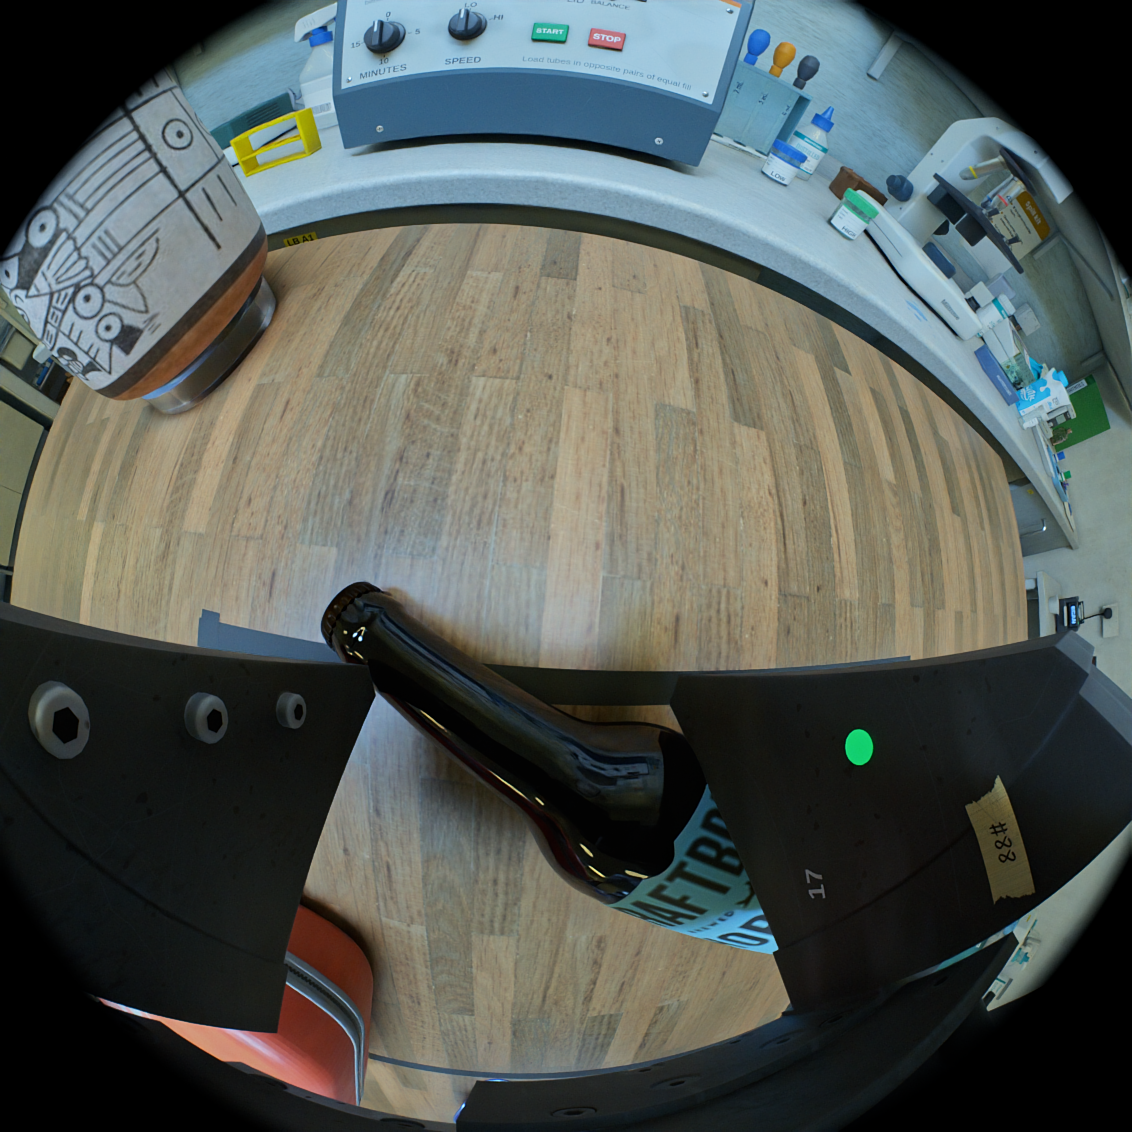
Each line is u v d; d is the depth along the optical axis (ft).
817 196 0.813
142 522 0.339
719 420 0.479
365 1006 0.183
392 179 0.479
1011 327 0.719
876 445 0.536
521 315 0.472
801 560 0.458
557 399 0.451
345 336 0.434
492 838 0.349
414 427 0.421
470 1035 0.254
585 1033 0.277
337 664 0.224
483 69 0.281
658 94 0.341
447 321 0.456
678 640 0.416
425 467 0.414
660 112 0.397
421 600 0.388
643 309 0.504
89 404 0.331
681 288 0.531
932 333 0.679
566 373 0.460
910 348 0.714
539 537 0.416
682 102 0.351
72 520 0.296
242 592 0.357
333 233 0.639
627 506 0.436
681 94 0.328
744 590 0.438
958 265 1.028
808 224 0.656
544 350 0.463
